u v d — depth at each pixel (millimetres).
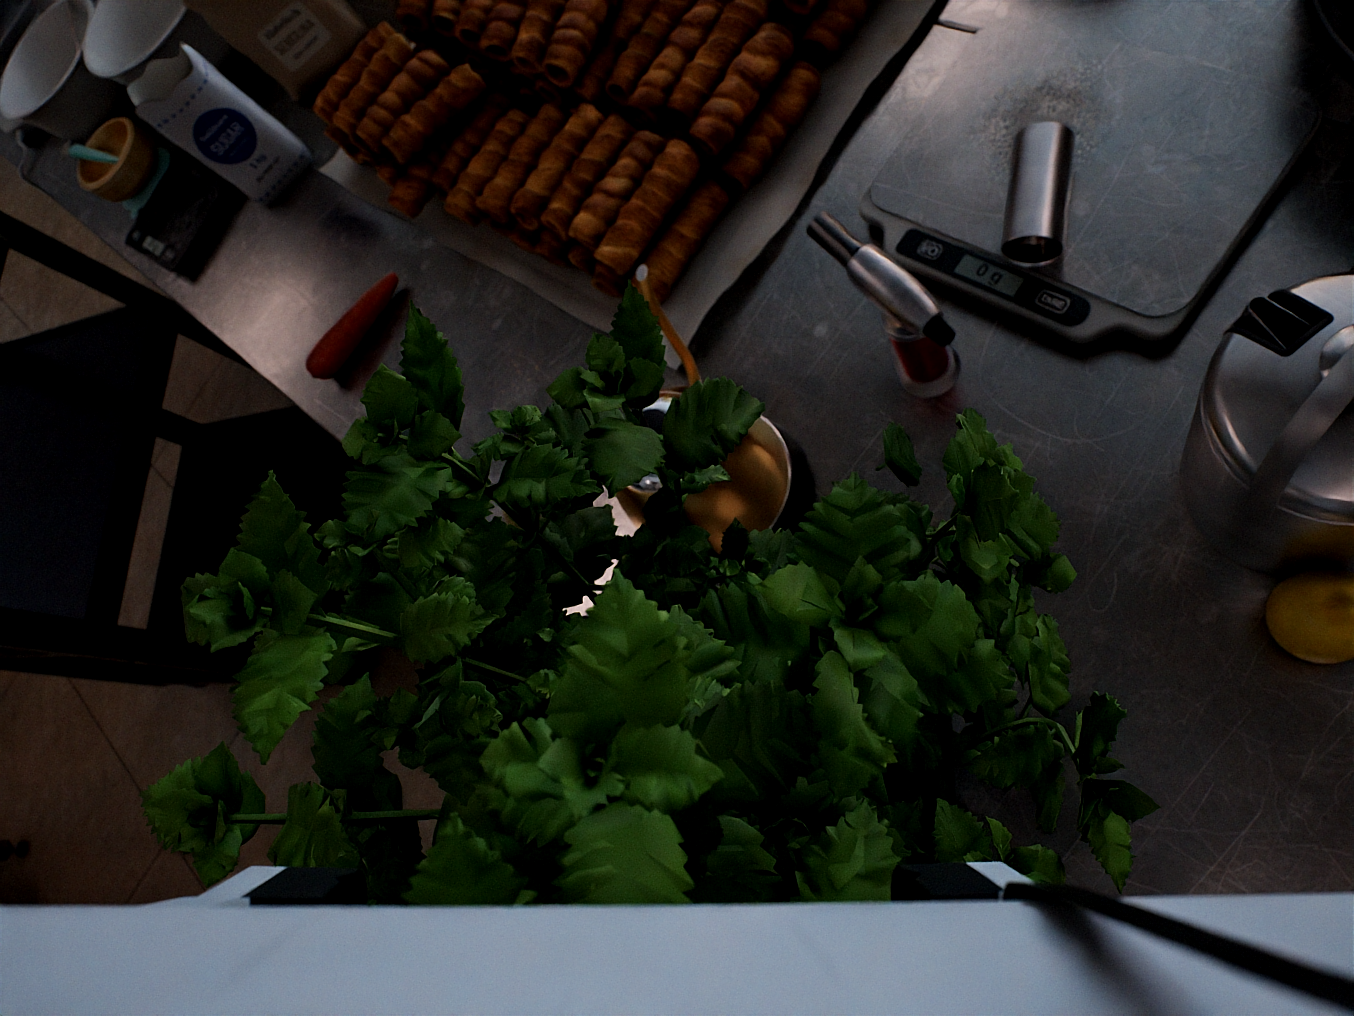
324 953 58
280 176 1193
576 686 103
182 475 2193
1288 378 474
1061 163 677
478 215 954
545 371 929
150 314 1568
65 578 1493
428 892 102
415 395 185
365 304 1033
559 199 876
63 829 2322
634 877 110
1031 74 755
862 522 150
